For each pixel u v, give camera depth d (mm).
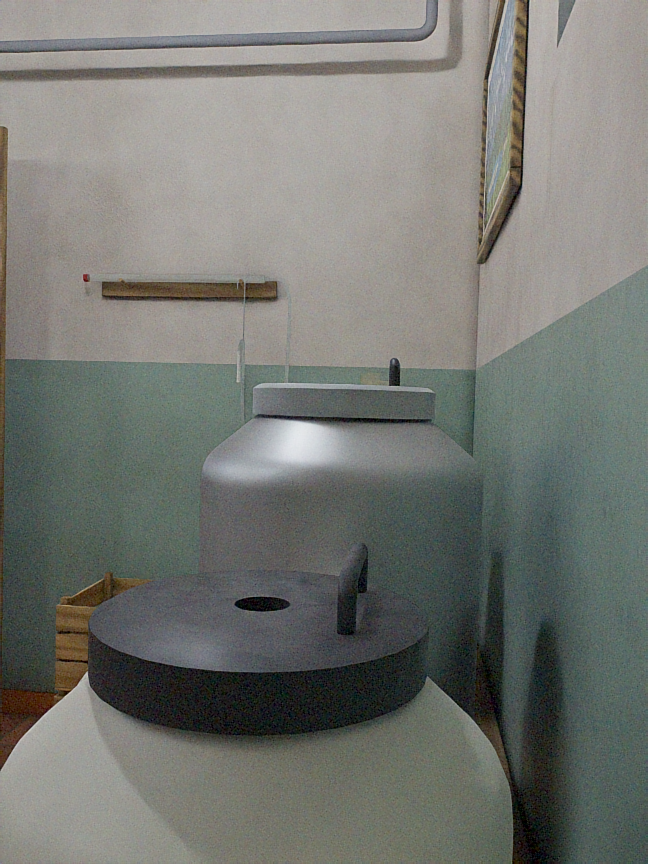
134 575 2581
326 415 896
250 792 382
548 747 963
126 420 2563
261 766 391
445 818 406
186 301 2522
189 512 2549
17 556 2629
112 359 2561
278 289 2483
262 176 2475
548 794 953
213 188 2496
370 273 2445
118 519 2580
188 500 2547
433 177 2409
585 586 788
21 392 2604
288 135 2460
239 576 582
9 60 2564
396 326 2441
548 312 1075
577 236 890
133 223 2533
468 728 494
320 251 2462
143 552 2574
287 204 2469
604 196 763
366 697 417
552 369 1027
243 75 2470
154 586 544
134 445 2563
